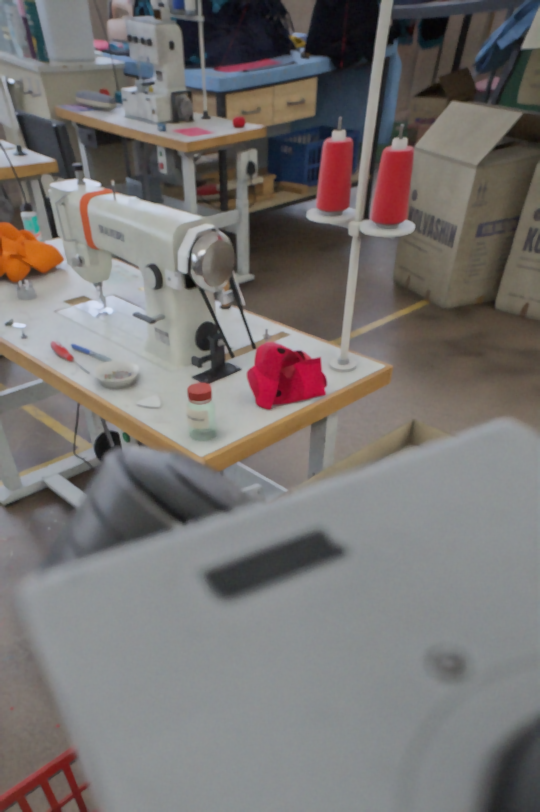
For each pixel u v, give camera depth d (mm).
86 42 3946
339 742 134
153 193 3729
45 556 2058
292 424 1212
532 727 135
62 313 1590
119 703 142
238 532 188
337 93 4742
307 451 2518
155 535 253
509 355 3116
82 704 143
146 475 263
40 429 2664
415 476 208
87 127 3733
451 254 3397
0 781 1470
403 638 156
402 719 138
